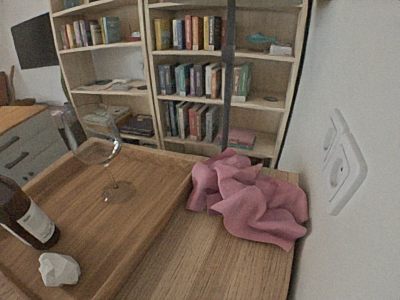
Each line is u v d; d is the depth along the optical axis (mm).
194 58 1233
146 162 445
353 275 122
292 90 921
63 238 274
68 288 205
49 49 1404
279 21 949
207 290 227
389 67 138
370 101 176
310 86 577
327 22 392
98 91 1259
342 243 165
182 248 283
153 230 275
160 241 292
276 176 422
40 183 344
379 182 136
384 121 145
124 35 1234
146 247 266
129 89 1251
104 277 229
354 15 216
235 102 1062
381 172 137
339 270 147
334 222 202
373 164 152
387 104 142
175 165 418
